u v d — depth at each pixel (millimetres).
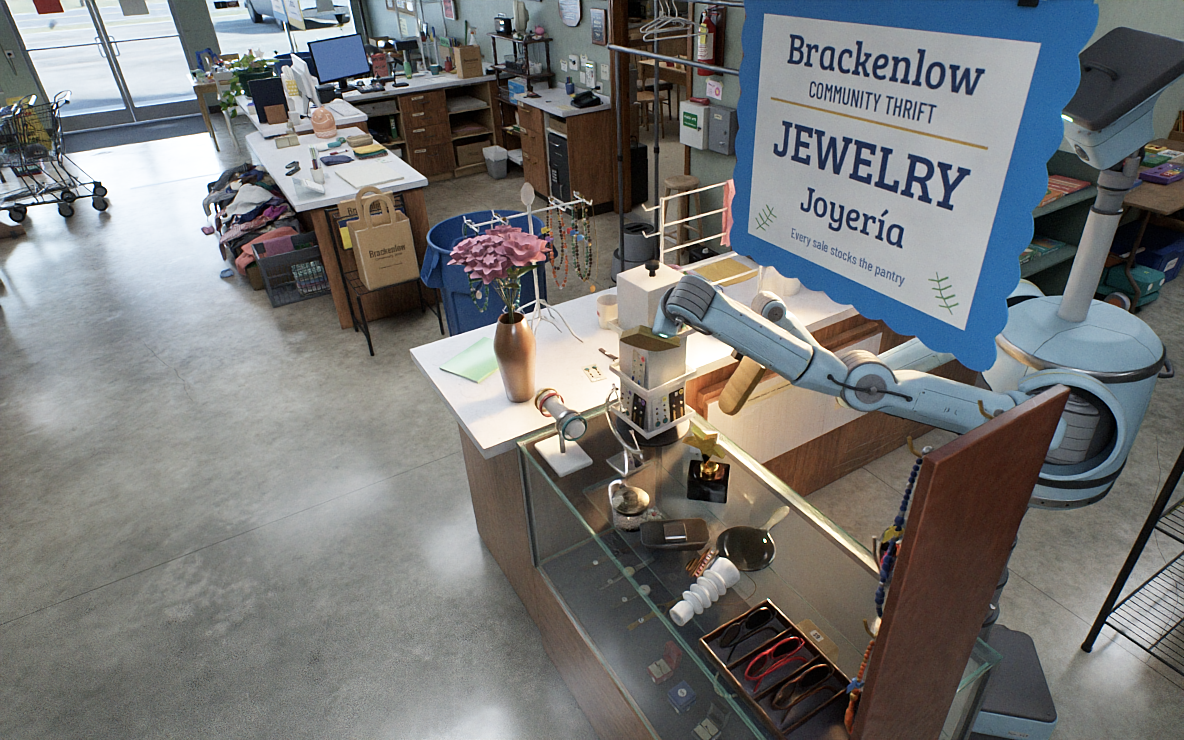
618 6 5226
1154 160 4240
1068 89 675
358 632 2554
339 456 3416
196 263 5517
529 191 2180
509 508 2361
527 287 3718
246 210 5659
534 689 2335
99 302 4989
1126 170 1297
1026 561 2703
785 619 1414
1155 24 4080
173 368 4180
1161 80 1129
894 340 2865
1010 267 779
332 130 5279
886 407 1326
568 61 6019
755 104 1039
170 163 8012
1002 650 2119
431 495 3155
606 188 5975
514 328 2005
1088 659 2344
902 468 3178
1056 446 1316
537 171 6206
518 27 6126
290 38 10308
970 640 1132
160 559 2894
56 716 2323
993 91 736
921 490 809
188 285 5173
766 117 1027
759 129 1047
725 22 4273
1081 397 1385
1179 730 2133
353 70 6444
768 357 1308
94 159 8292
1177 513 2879
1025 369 1466
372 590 2714
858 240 950
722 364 2328
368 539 2942
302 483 3259
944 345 883
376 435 3546
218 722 2282
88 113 9535
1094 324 1454
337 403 3801
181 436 3605
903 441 3289
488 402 2150
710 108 4519
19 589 2789
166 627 2606
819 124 947
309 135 5364
